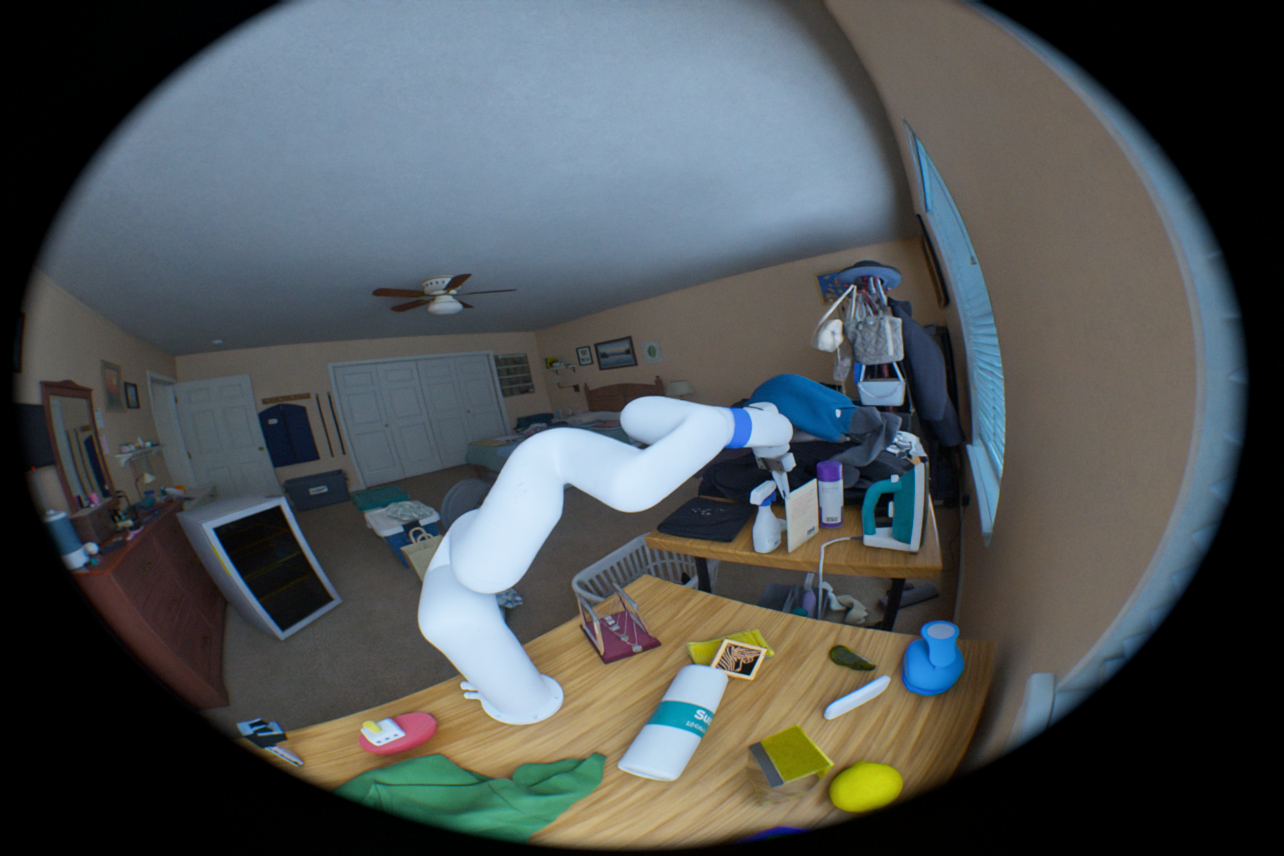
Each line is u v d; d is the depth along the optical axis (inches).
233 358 116.99
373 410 165.59
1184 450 3.01
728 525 37.25
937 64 8.42
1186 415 3.08
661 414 17.45
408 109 27.29
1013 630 11.34
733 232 89.16
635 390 186.29
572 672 17.11
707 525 38.90
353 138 29.44
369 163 35.98
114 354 45.83
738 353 148.72
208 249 40.51
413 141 34.00
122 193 14.88
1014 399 23.46
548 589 64.33
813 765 4.33
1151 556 3.07
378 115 26.69
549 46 21.50
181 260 39.09
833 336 67.66
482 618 12.64
